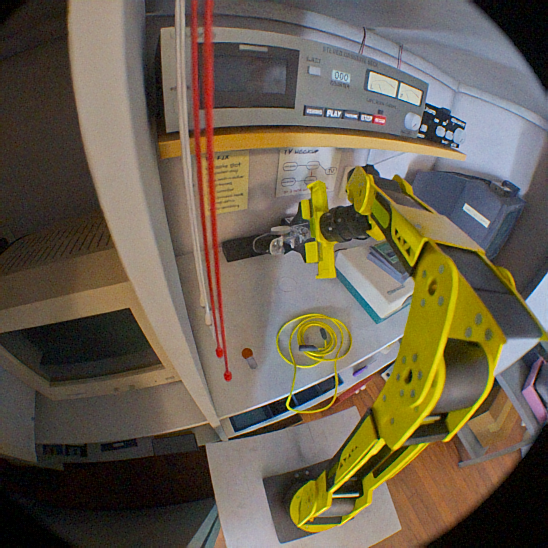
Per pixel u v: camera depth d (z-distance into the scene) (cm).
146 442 56.0
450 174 52.8
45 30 19.8
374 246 57.5
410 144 32.2
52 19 19.0
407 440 11.4
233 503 27.8
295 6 32.1
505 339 6.3
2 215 39.1
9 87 24.1
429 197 61.8
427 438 11.2
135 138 7.8
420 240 14.4
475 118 56.6
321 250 42.5
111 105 6.1
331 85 23.5
